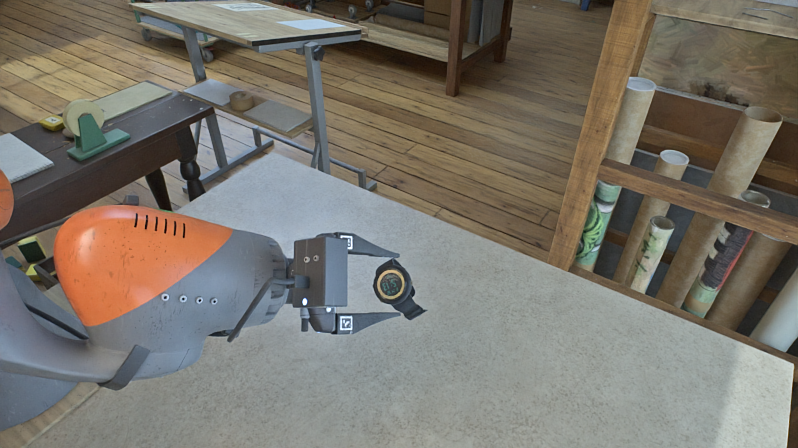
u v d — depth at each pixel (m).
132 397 0.873
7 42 4.310
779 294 1.361
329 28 2.132
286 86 3.676
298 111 2.218
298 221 1.238
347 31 2.129
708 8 1.113
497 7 3.402
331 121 3.279
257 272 0.509
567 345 0.960
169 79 3.756
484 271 1.110
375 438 0.819
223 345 0.957
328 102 3.484
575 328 0.991
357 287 1.072
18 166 1.544
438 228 1.220
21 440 0.805
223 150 2.757
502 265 1.124
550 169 2.865
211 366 0.921
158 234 0.458
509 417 0.848
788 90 1.447
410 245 1.173
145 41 4.341
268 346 0.955
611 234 1.769
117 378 0.453
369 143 3.072
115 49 4.201
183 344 0.479
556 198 2.656
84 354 0.456
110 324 0.443
